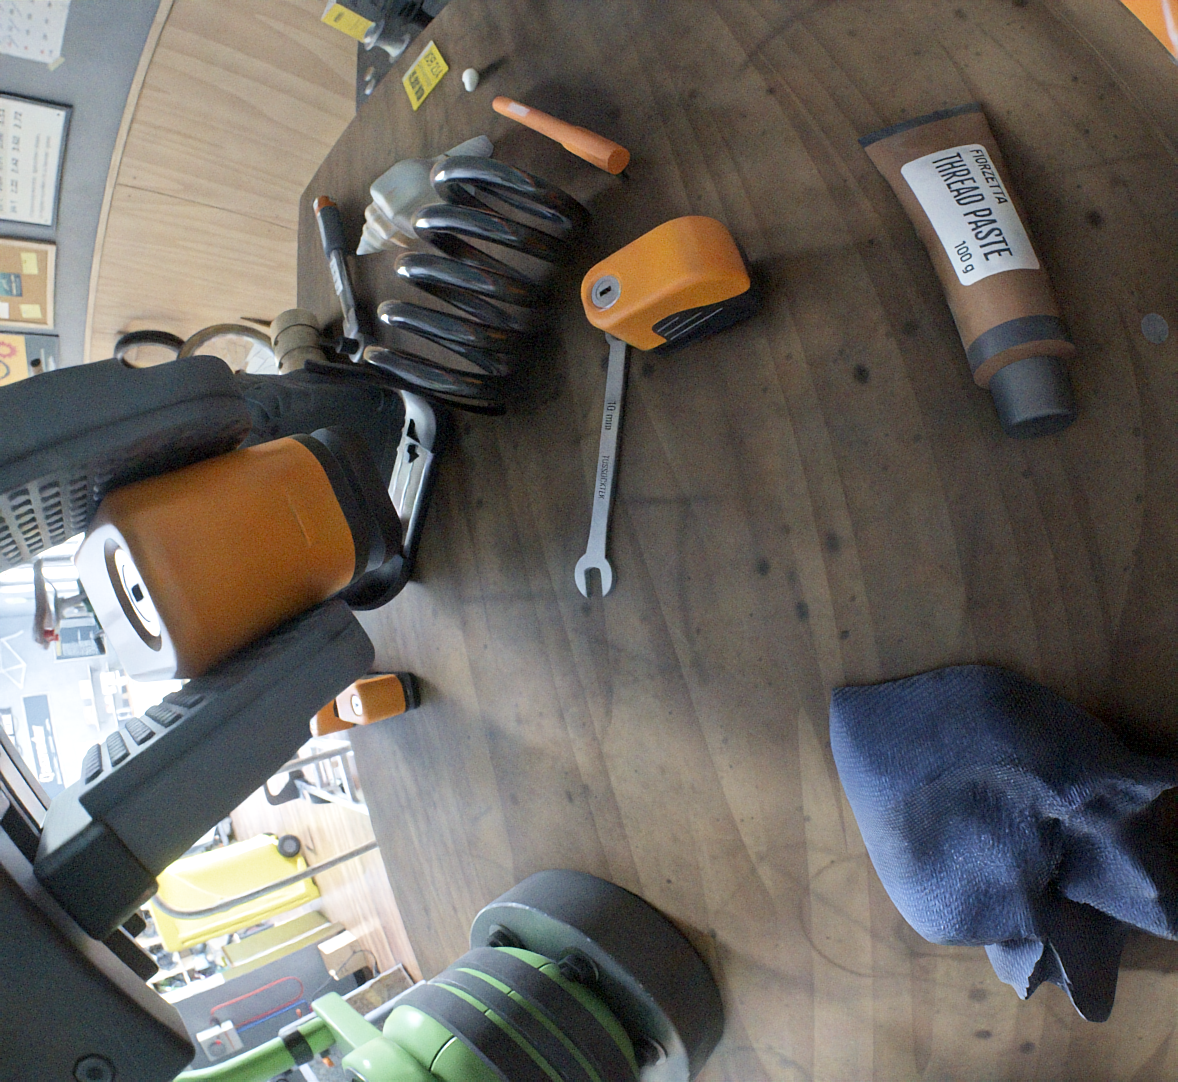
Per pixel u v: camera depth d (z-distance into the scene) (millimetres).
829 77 165
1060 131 107
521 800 310
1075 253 116
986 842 116
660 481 239
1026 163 120
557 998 193
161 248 1353
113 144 887
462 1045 162
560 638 282
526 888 271
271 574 69
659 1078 188
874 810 142
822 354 186
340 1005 273
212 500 63
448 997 190
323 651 66
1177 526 101
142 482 58
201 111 937
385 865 450
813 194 180
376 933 2561
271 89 971
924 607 165
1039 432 122
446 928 386
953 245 129
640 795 250
